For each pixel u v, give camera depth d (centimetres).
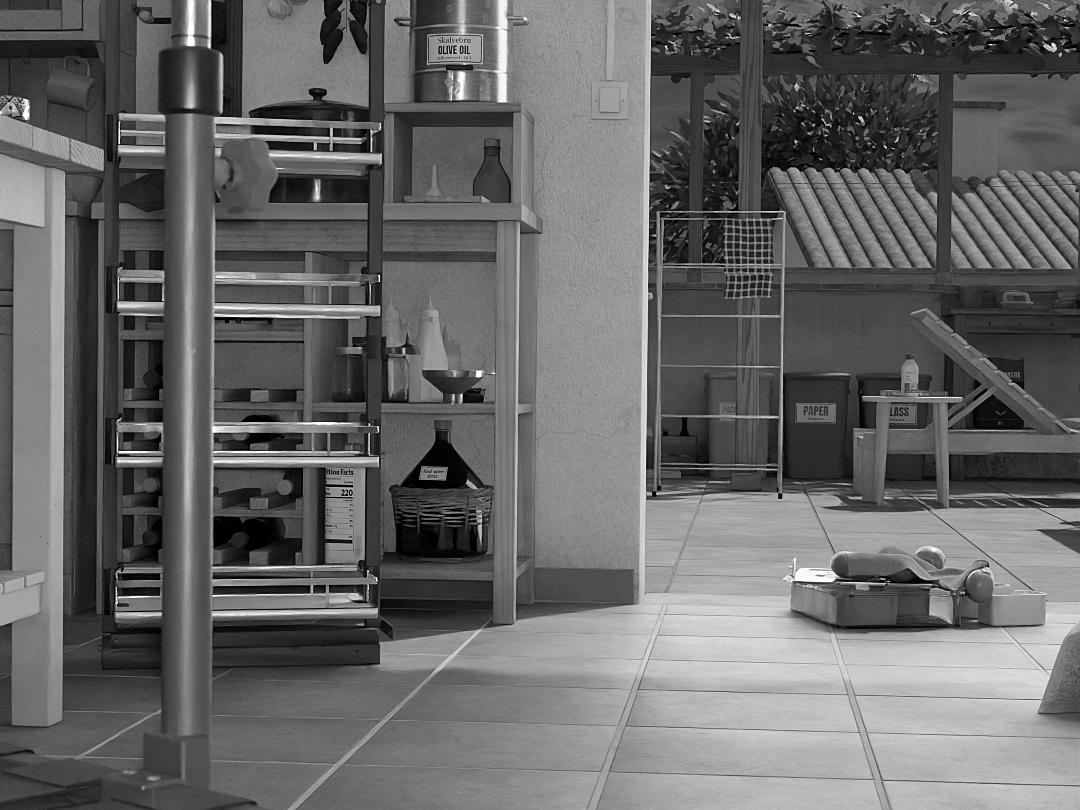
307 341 438.0
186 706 136.1
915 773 276.8
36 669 304.9
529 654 388.4
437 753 287.7
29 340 304.0
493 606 433.7
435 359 457.4
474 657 383.5
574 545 475.3
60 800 134.5
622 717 319.7
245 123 358.6
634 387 473.2
